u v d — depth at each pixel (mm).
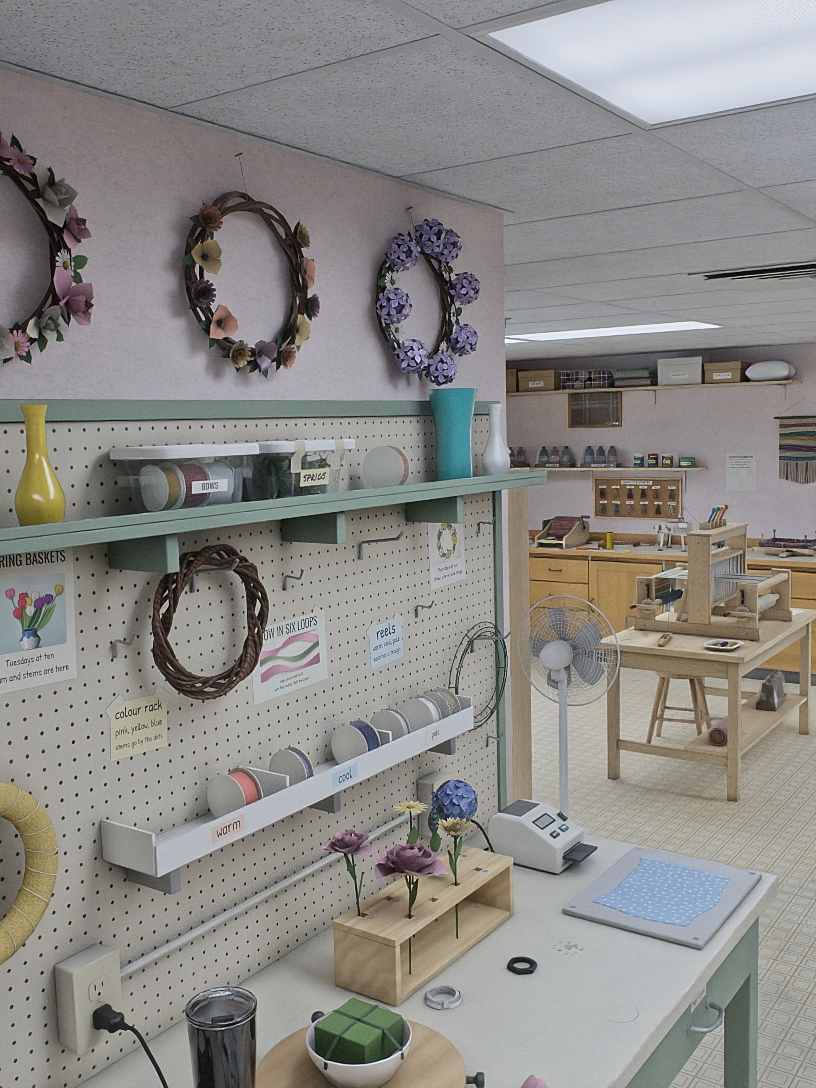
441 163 2026
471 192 2289
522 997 1762
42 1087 1503
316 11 1266
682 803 5127
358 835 1810
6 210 1437
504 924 2019
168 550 1487
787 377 7483
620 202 2439
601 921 2007
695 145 1943
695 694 5836
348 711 2048
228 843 1626
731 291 4259
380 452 1970
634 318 5310
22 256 1461
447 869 1997
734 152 2002
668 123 1791
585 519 8696
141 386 1641
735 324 5825
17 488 1366
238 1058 1359
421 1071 1513
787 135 1890
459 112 1695
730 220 2702
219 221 1693
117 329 1599
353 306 2063
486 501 2439
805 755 5794
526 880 2209
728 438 7959
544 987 1791
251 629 1745
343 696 2033
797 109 1730
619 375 8149
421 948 1911
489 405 2307
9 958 1450
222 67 1454
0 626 1417
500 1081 1539
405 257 2062
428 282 2270
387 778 2163
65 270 1466
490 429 2317
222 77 1495
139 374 1637
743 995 2183
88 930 1558
